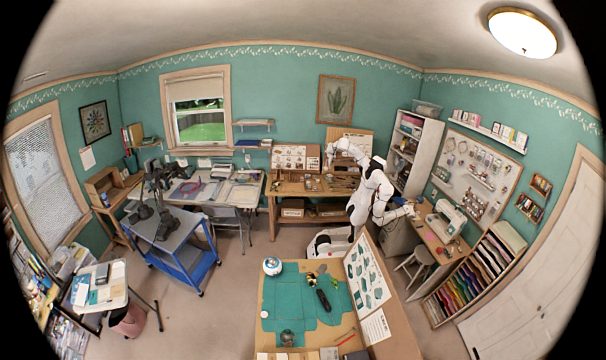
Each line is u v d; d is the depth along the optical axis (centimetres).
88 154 114.8
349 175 228.7
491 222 97.1
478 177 112.7
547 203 41.5
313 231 243.1
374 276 76.0
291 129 214.3
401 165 217.5
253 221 251.5
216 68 167.8
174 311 114.6
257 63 172.5
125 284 70.4
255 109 198.3
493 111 93.5
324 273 102.5
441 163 169.2
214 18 86.7
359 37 128.0
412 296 135.7
